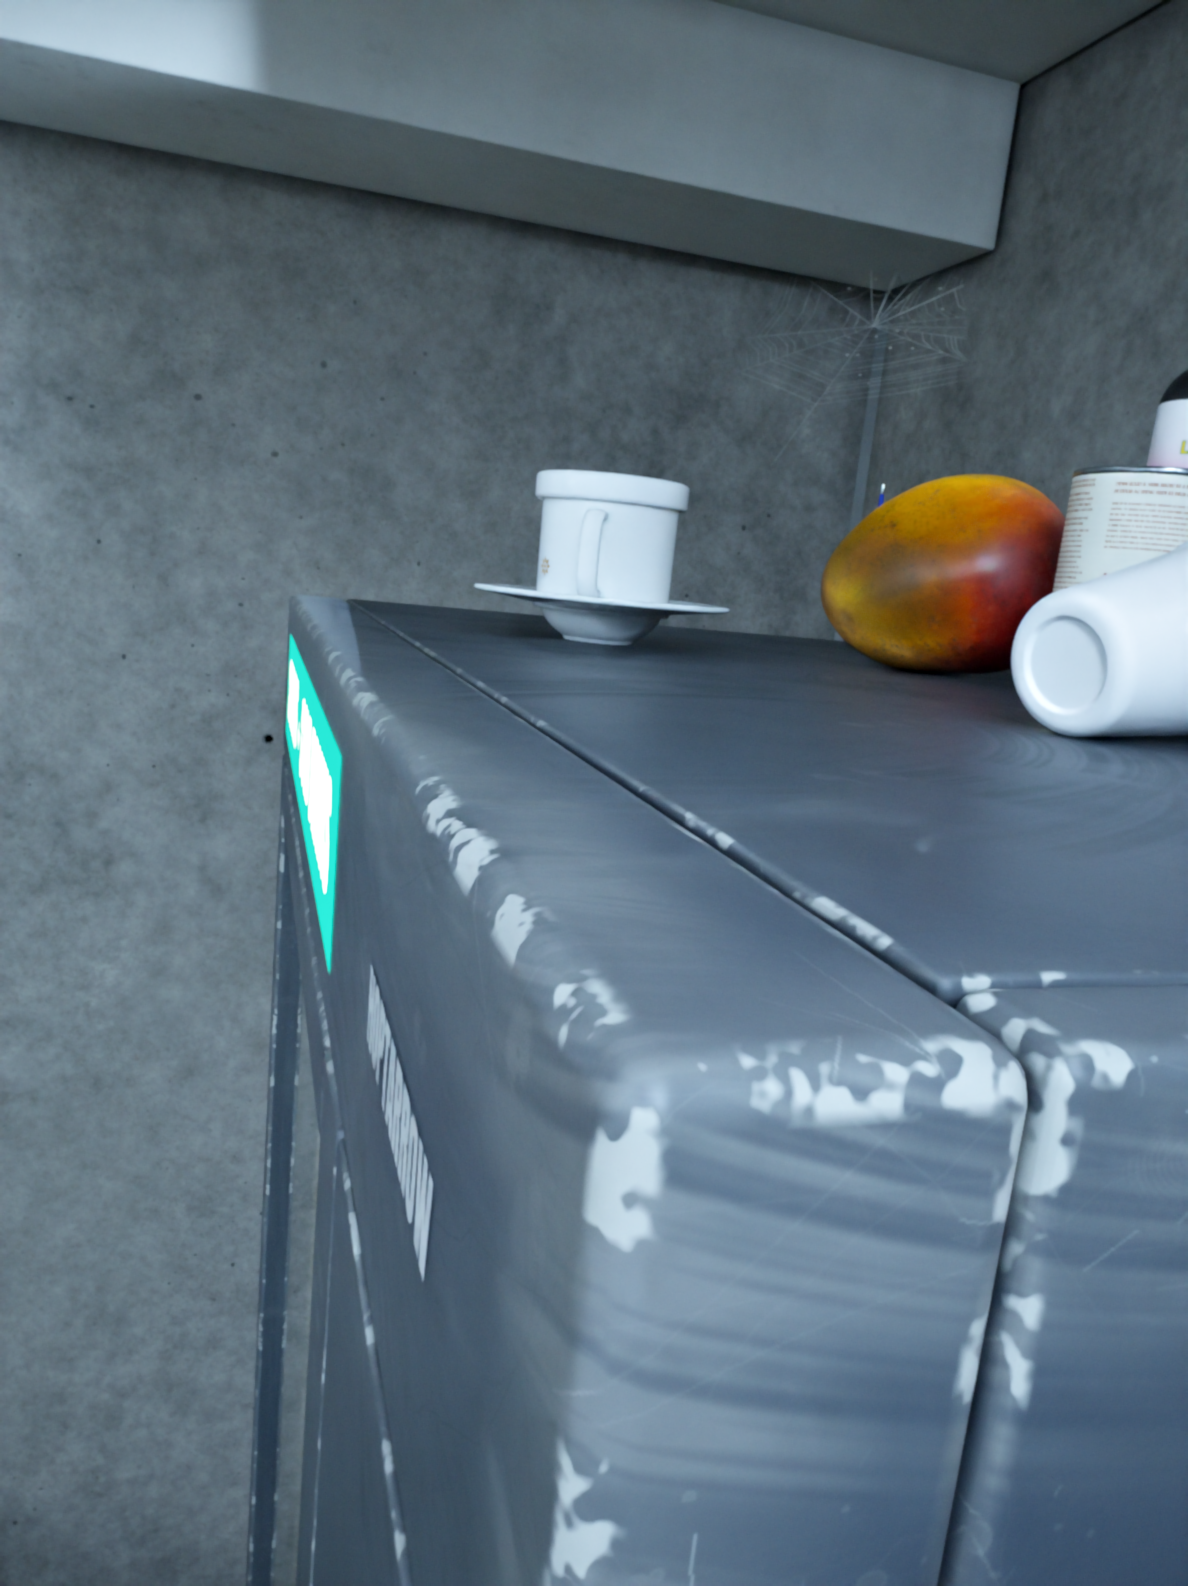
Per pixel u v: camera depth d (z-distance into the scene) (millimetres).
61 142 1227
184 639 1373
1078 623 378
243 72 1051
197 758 1408
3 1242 1470
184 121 1151
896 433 1506
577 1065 104
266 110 1100
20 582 1308
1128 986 129
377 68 1082
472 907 152
